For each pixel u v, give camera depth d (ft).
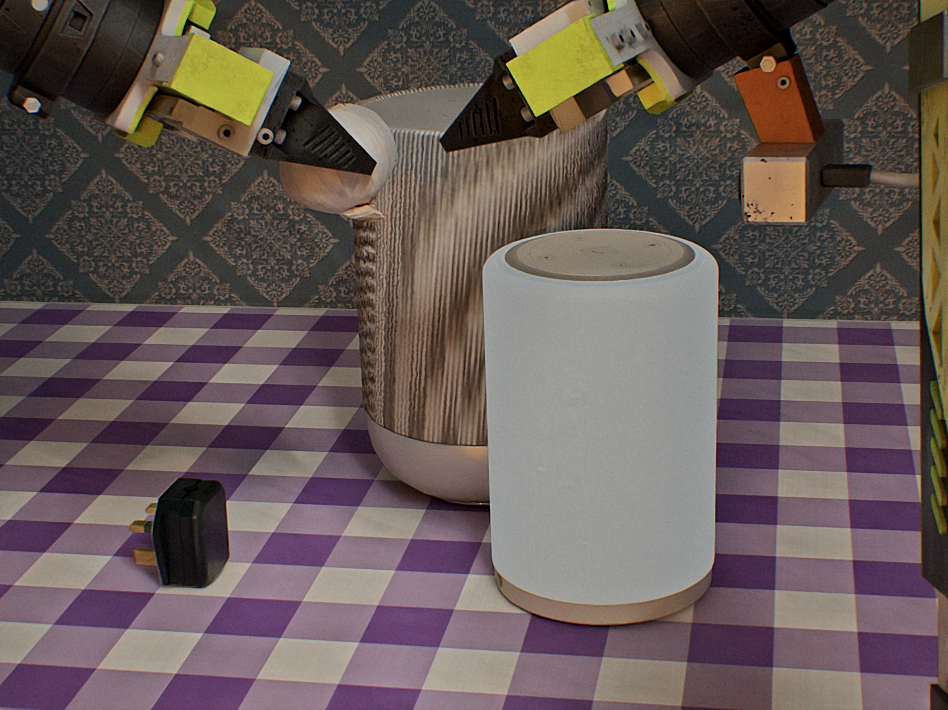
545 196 2.836
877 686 2.455
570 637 2.626
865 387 3.637
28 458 3.410
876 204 3.979
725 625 2.646
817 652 2.555
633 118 4.017
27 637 2.686
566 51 1.887
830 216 4.008
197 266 4.345
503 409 2.617
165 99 2.128
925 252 1.166
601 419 2.527
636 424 2.534
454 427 2.951
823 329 4.021
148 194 4.305
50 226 4.383
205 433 3.509
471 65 4.046
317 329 4.153
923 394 1.204
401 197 2.848
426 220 2.838
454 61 4.050
